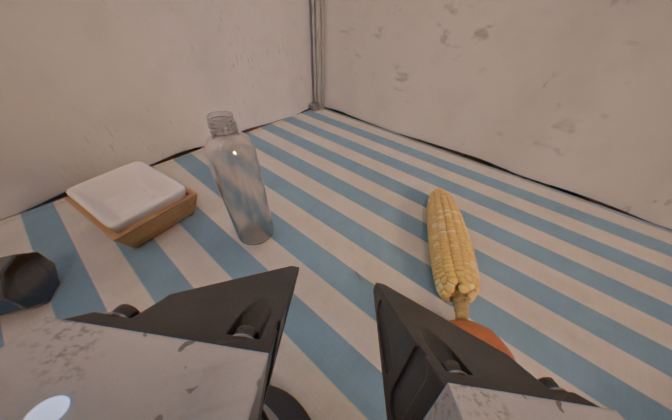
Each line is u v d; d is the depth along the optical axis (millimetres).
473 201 373
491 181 417
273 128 540
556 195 394
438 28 400
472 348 70
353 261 278
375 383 191
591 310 246
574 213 361
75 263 261
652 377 203
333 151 472
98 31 300
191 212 318
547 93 360
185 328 50
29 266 217
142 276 253
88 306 227
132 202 305
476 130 453
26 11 253
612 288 266
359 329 222
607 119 333
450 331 78
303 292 247
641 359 213
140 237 270
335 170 422
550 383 60
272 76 509
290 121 573
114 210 292
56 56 282
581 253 303
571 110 350
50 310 223
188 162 420
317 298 243
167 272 257
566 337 225
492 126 433
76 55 293
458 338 74
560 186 409
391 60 474
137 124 372
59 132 316
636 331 232
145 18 325
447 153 487
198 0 362
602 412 52
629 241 322
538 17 329
